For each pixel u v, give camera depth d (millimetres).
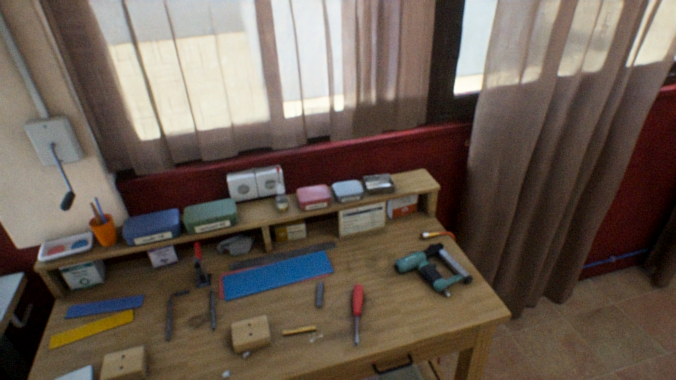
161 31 1016
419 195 1501
